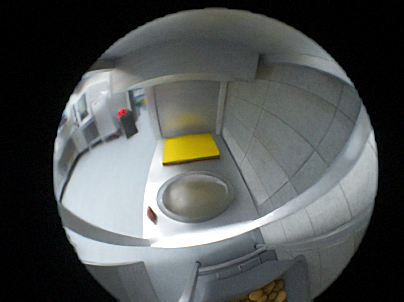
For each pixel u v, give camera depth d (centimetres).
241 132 57.2
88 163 63.9
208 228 37.6
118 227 37.8
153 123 68.7
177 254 39.7
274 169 35.4
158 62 11.7
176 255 39.1
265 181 41.9
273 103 27.3
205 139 75.2
